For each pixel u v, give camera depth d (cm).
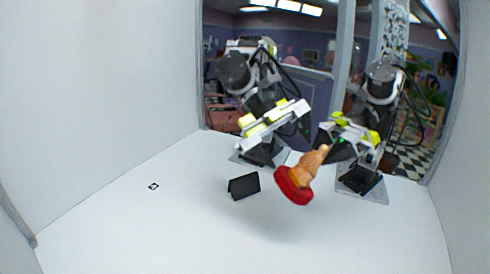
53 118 39.7
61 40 34.9
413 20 361.8
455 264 22.7
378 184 64.7
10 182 25.6
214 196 62.7
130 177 68.5
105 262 35.2
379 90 27.8
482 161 25.4
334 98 156.5
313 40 746.8
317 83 175.3
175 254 41.8
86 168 53.7
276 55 56.8
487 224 15.7
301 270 38.6
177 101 90.8
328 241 45.8
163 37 71.5
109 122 59.8
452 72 322.6
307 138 40.5
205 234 48.5
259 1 496.4
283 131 257.1
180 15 75.3
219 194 63.8
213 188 66.4
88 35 42.8
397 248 39.1
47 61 32.9
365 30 619.0
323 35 716.5
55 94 38.6
